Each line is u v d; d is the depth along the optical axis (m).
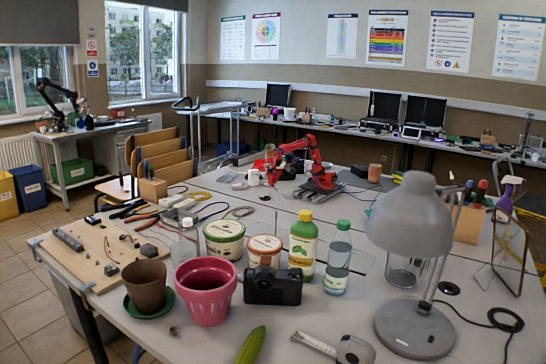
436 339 0.629
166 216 1.195
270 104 4.591
